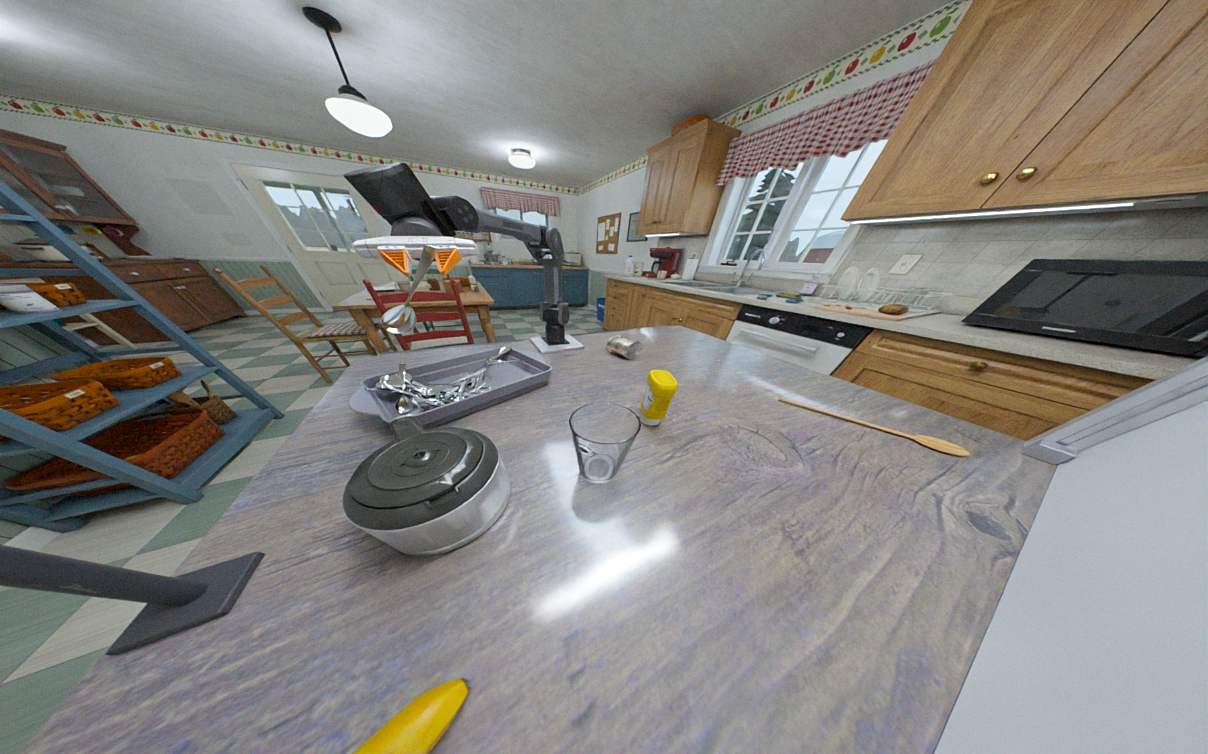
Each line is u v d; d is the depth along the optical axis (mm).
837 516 328
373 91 1707
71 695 177
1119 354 652
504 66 1422
